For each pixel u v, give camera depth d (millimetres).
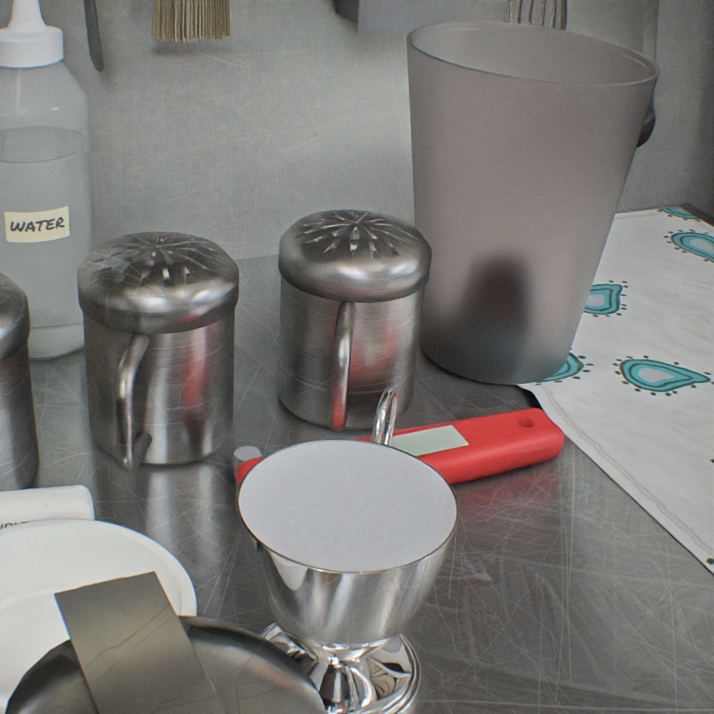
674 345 616
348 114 761
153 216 734
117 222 724
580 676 386
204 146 725
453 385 564
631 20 826
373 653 375
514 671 387
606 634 406
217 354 472
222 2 646
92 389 480
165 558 306
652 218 794
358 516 380
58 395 532
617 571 440
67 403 526
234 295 469
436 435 491
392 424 398
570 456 513
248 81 716
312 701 179
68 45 650
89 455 490
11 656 311
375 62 749
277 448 505
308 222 509
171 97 698
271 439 511
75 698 175
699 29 860
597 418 542
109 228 724
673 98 883
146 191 723
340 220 506
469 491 484
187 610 288
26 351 443
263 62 714
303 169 767
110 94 678
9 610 316
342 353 463
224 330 471
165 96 695
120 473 479
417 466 364
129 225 729
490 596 423
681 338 625
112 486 471
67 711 172
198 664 182
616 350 606
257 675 183
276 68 720
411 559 370
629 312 650
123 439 436
